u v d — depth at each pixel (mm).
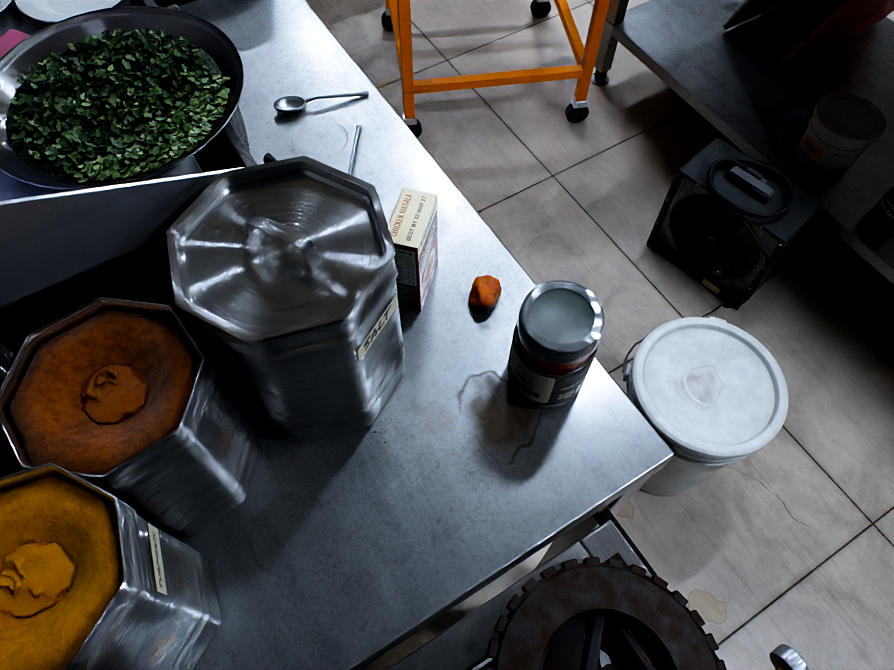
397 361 692
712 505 1509
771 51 1958
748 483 1535
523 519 663
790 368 1685
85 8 736
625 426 713
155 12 707
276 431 706
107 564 437
